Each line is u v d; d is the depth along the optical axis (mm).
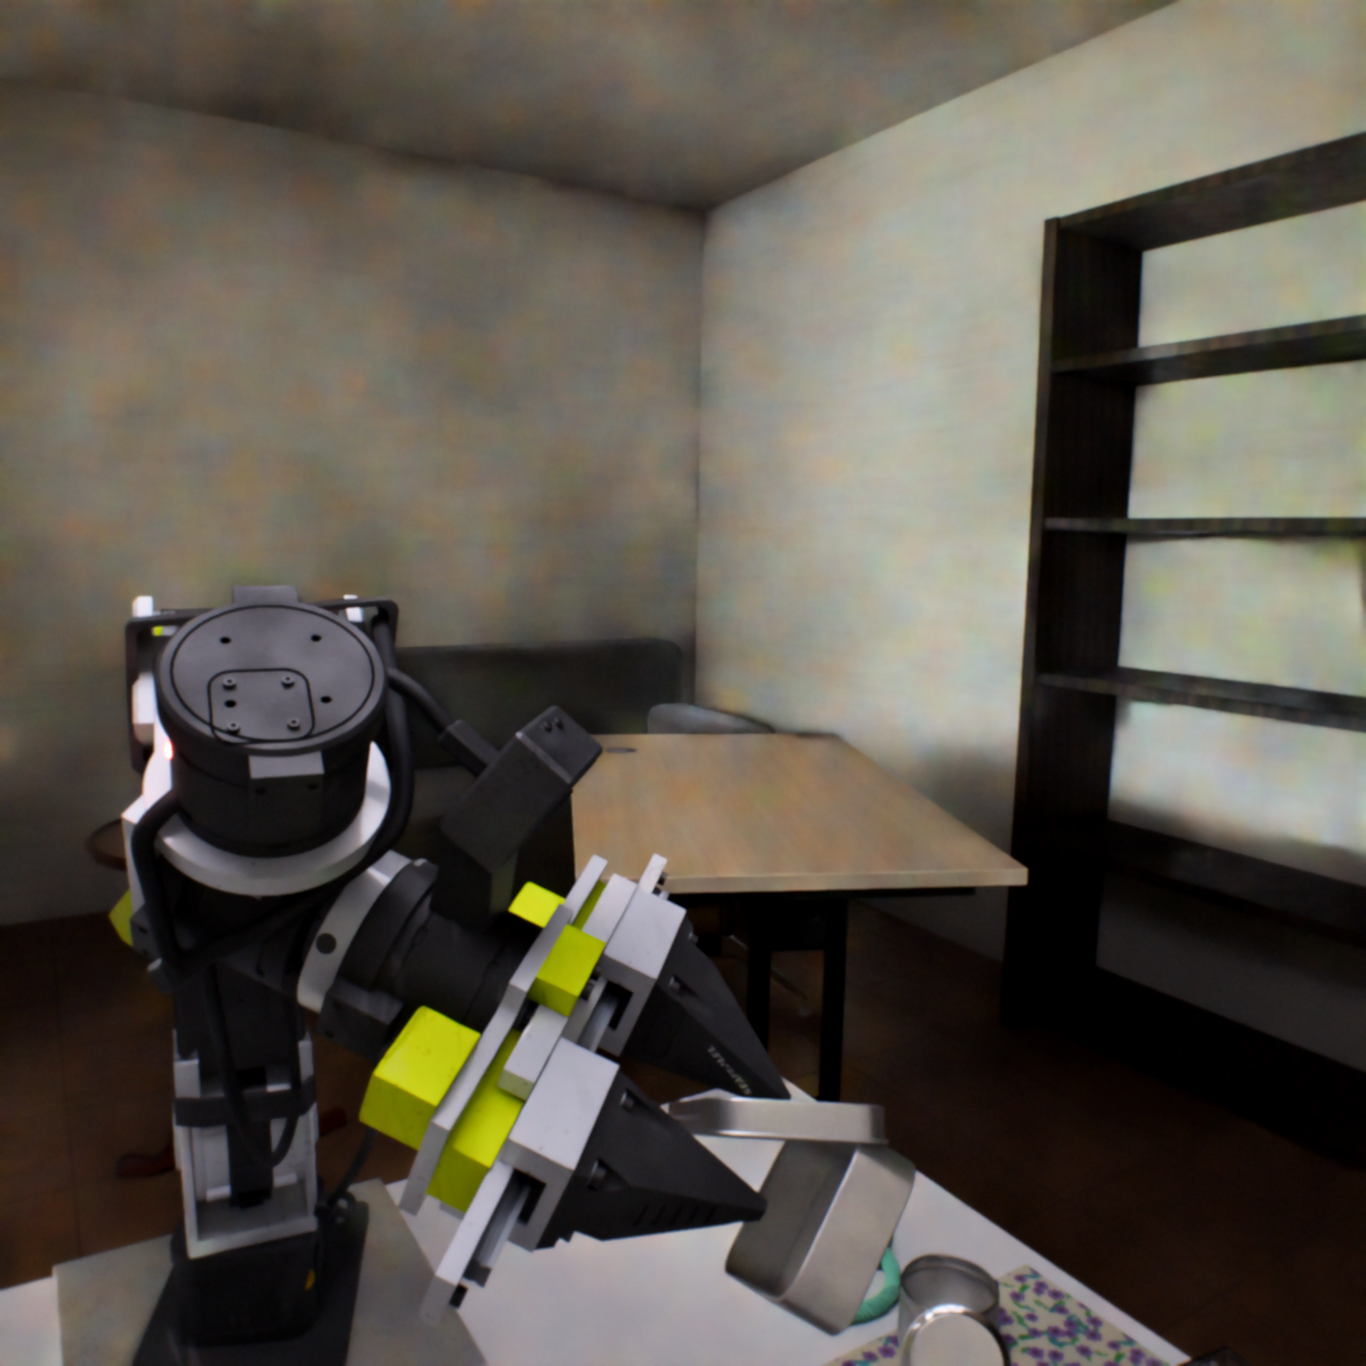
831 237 3756
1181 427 2665
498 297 4015
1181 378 2612
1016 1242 814
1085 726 2818
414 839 3159
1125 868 2495
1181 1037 2527
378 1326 691
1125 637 2840
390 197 3761
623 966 369
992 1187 2101
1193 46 2564
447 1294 265
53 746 3413
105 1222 1923
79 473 3360
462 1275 279
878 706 3686
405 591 3966
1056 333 2586
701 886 1614
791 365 3990
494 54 2988
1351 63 2255
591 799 2080
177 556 3543
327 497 3777
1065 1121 2351
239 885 307
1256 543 2517
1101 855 2562
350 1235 768
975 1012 2912
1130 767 2848
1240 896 2264
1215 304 2566
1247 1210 2022
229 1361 642
